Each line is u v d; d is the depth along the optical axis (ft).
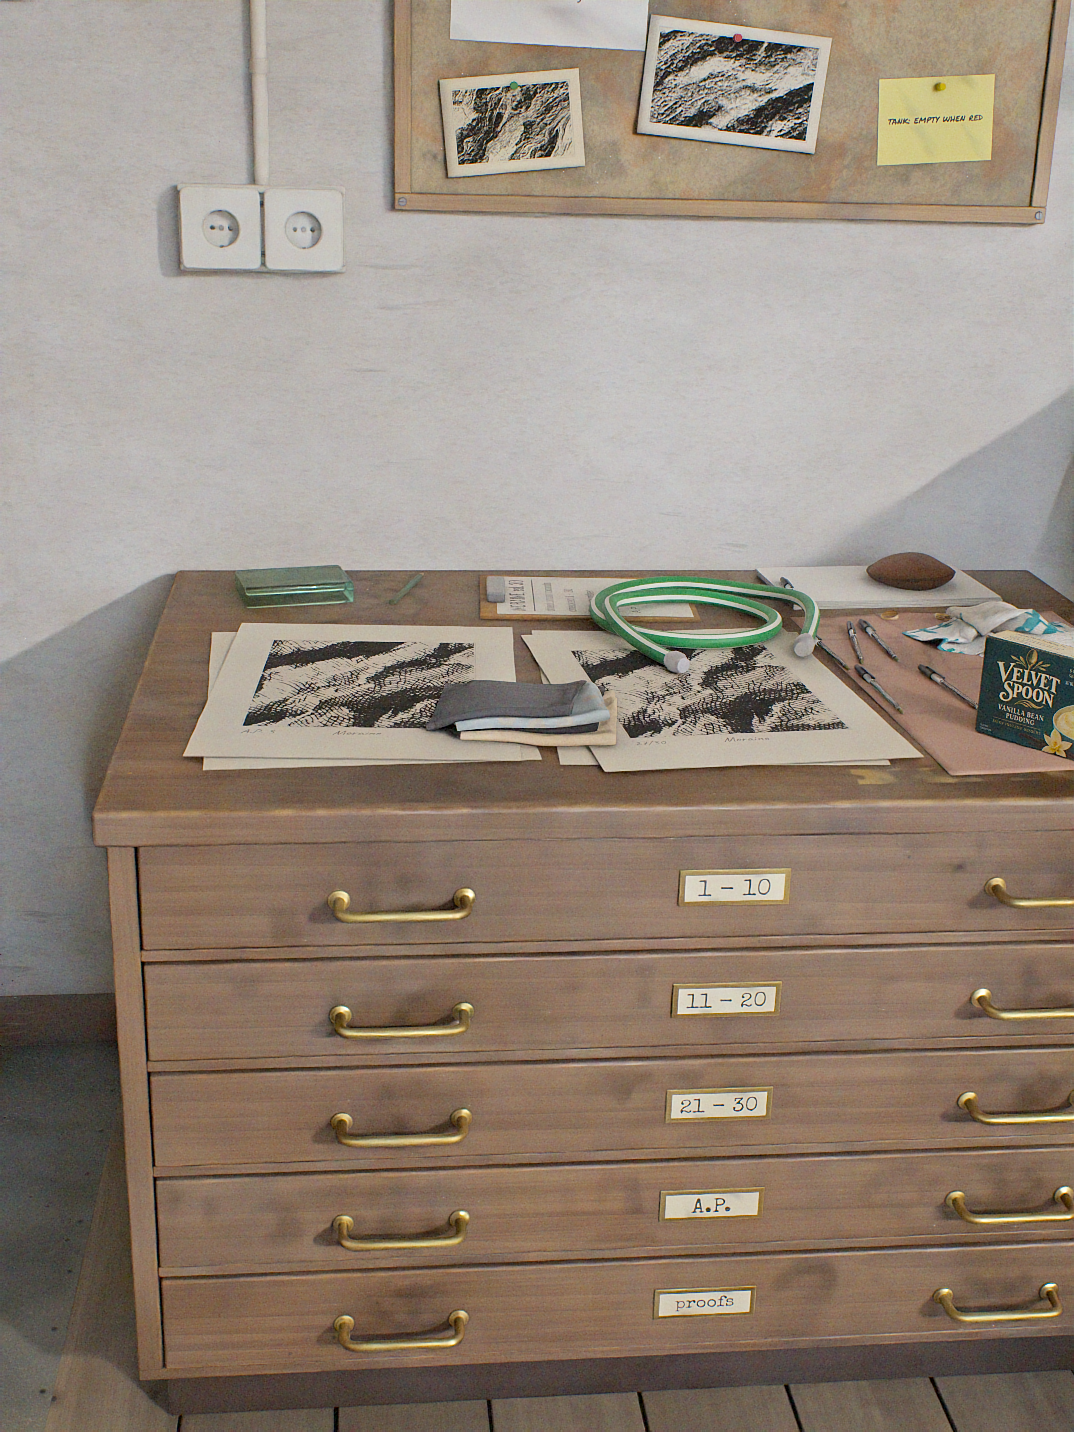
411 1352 5.035
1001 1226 5.098
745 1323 5.123
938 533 6.881
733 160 6.272
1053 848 4.689
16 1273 5.787
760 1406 5.296
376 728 4.932
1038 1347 5.434
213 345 6.349
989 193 6.405
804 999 4.769
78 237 6.175
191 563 6.615
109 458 6.449
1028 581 6.700
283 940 4.547
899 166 6.339
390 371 6.447
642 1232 4.975
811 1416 5.262
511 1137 4.823
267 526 6.596
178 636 5.739
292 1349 4.989
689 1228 4.987
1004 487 6.844
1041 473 6.841
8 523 6.492
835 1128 4.923
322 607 6.104
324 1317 4.962
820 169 6.314
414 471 6.583
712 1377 5.343
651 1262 5.016
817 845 4.613
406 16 5.980
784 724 5.056
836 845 4.619
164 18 5.963
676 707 5.171
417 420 6.518
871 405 6.678
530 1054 4.754
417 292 6.360
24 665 6.683
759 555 6.836
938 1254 5.110
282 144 6.139
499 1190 4.878
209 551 6.606
